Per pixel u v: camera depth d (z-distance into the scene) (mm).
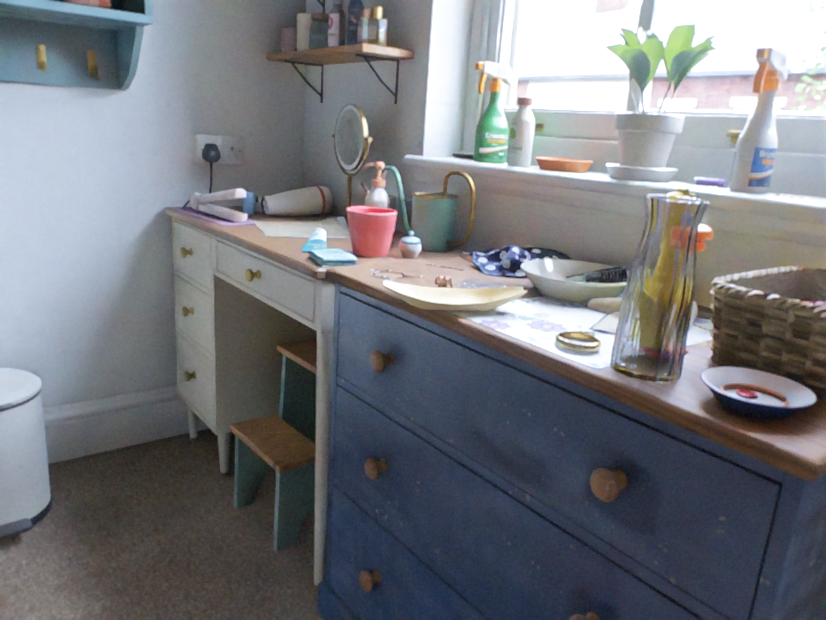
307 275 1296
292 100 2146
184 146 1977
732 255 1098
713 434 653
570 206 1353
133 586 1470
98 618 1371
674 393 718
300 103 2166
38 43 1682
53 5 1460
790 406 634
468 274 1251
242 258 1579
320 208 1947
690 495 697
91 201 1861
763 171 1070
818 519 654
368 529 1239
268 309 1869
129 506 1766
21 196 1755
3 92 1675
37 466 1647
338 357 1257
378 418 1168
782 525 623
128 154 1889
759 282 875
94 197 1863
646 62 1153
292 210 1903
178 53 1902
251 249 1488
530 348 843
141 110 1881
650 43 1116
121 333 2002
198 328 1884
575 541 832
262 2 2010
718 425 650
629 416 748
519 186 1435
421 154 1718
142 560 1557
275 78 2094
